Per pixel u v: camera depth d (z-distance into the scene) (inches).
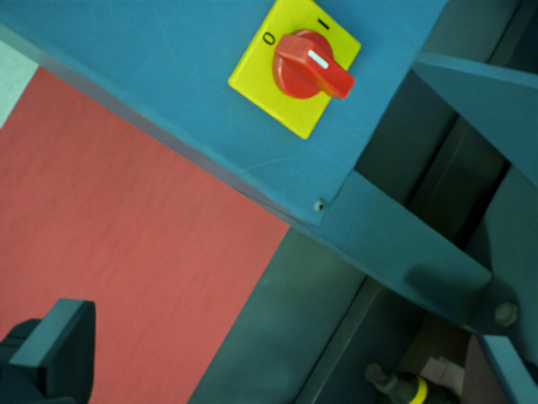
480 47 30.05
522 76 19.06
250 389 28.21
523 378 6.16
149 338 25.44
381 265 24.83
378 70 20.73
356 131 20.85
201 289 26.04
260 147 19.38
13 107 21.32
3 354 6.21
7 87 21.10
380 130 28.41
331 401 28.77
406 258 25.34
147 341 25.43
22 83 21.29
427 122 29.54
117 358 24.99
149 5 16.97
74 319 6.57
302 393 28.76
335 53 19.62
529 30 29.49
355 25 19.99
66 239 23.10
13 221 22.11
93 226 23.45
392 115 28.54
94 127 22.71
